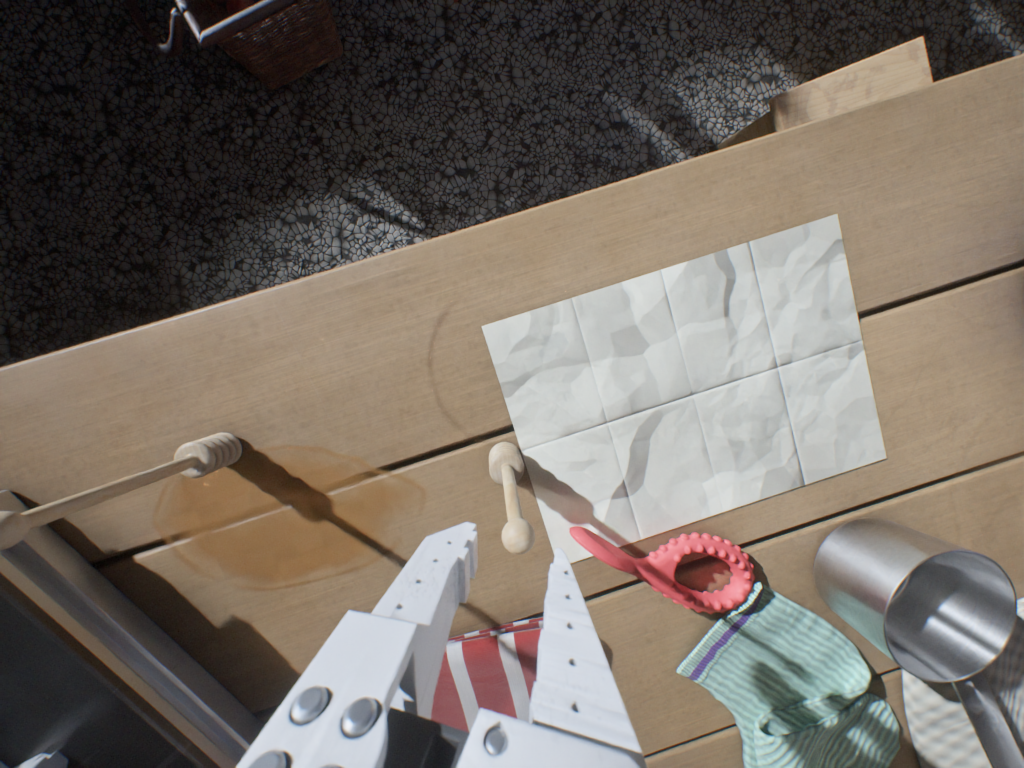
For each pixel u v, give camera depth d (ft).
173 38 2.583
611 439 0.797
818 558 0.843
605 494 0.808
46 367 0.714
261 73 3.003
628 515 0.817
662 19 3.384
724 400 0.805
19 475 0.730
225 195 3.289
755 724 0.850
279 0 2.499
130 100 3.173
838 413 0.825
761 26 3.445
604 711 0.250
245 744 0.759
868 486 0.850
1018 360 0.843
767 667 0.864
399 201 3.386
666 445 0.807
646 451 0.805
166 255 3.306
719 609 0.800
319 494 0.767
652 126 3.468
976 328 0.829
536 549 0.813
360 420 0.761
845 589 0.773
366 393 0.757
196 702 0.742
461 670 0.785
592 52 3.372
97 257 3.273
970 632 0.759
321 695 0.221
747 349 0.797
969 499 0.869
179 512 0.753
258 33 2.675
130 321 3.340
